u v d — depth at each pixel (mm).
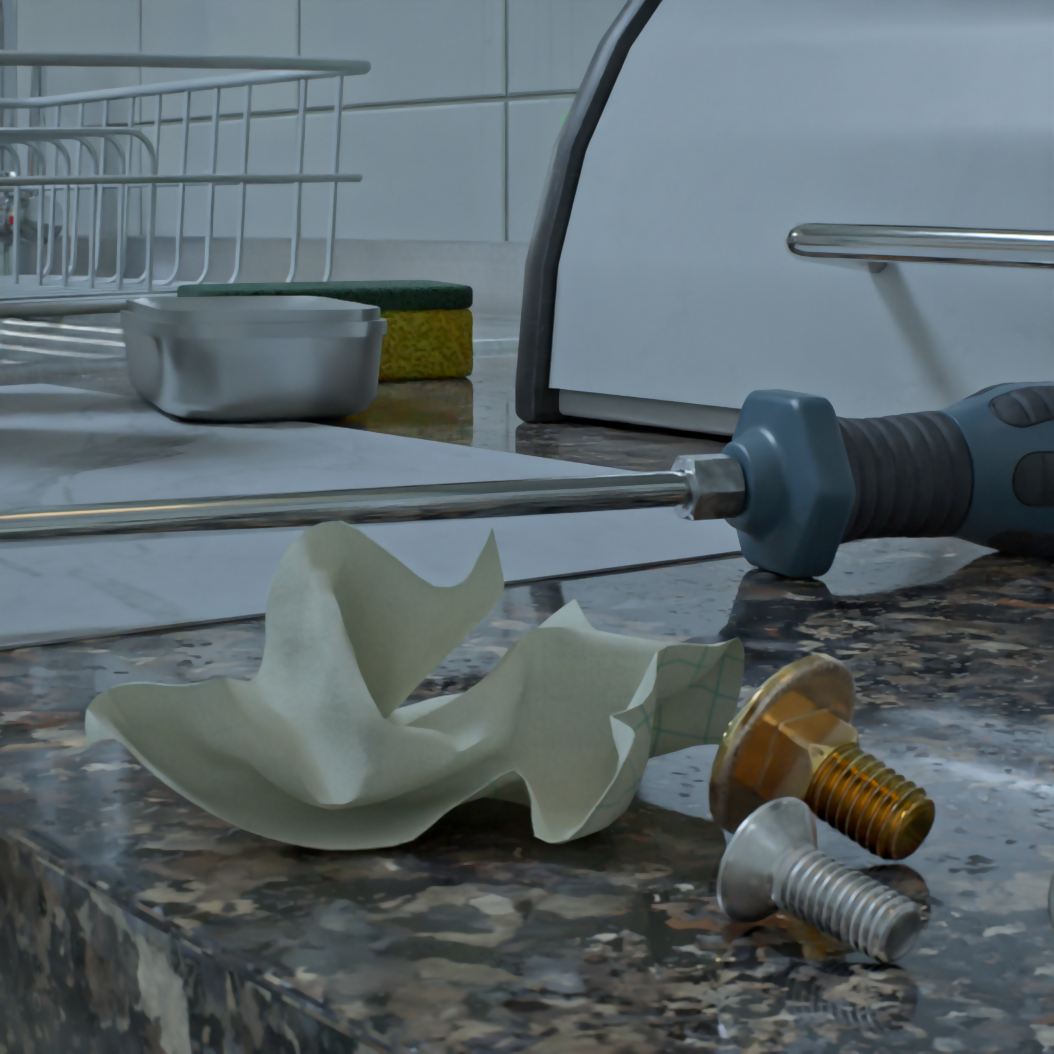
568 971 176
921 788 203
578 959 179
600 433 580
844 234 463
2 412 637
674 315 563
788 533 354
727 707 229
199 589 346
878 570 367
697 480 351
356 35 1221
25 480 480
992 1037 160
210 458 520
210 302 689
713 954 180
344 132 1239
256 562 371
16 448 543
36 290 1026
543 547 388
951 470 364
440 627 223
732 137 557
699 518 354
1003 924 186
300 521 328
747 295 541
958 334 487
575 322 594
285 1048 174
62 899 205
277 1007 174
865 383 510
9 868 215
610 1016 166
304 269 1253
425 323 747
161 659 296
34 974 213
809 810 187
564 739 228
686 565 373
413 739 209
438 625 222
